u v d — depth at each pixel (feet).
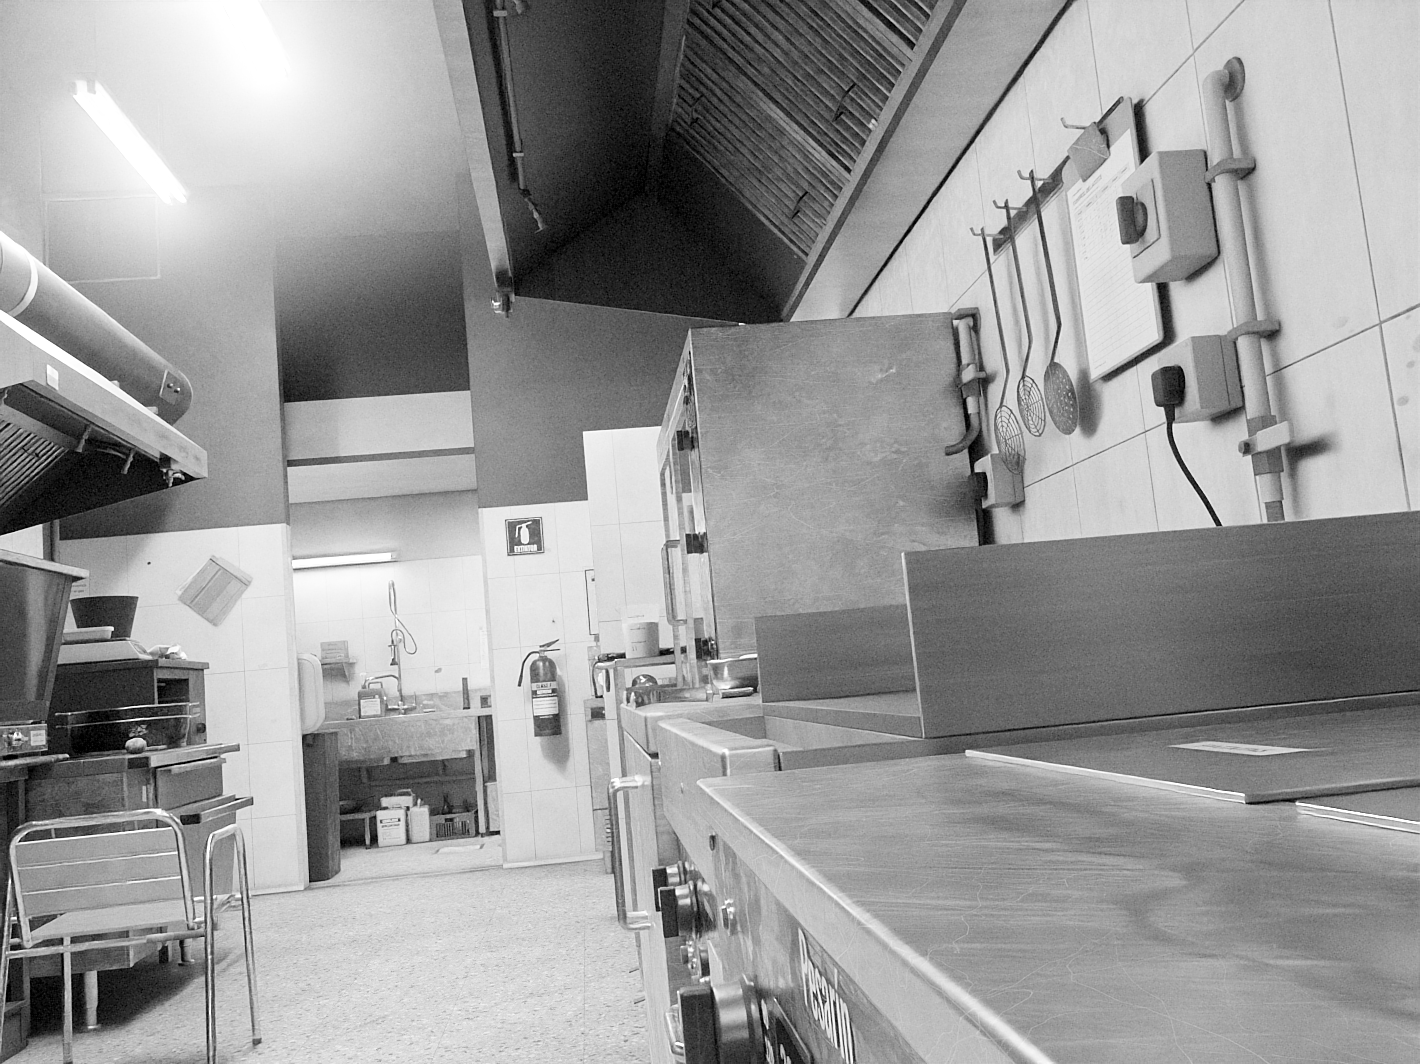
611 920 16.651
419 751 28.030
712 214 10.583
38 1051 12.440
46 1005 14.553
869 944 0.788
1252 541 2.221
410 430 26.622
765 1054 1.518
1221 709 2.179
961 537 7.451
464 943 15.990
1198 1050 0.487
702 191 10.346
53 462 16.288
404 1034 11.821
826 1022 1.059
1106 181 5.509
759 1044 1.494
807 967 1.145
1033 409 6.352
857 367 7.525
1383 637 2.221
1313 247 4.158
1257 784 1.223
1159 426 5.341
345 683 30.306
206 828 15.432
